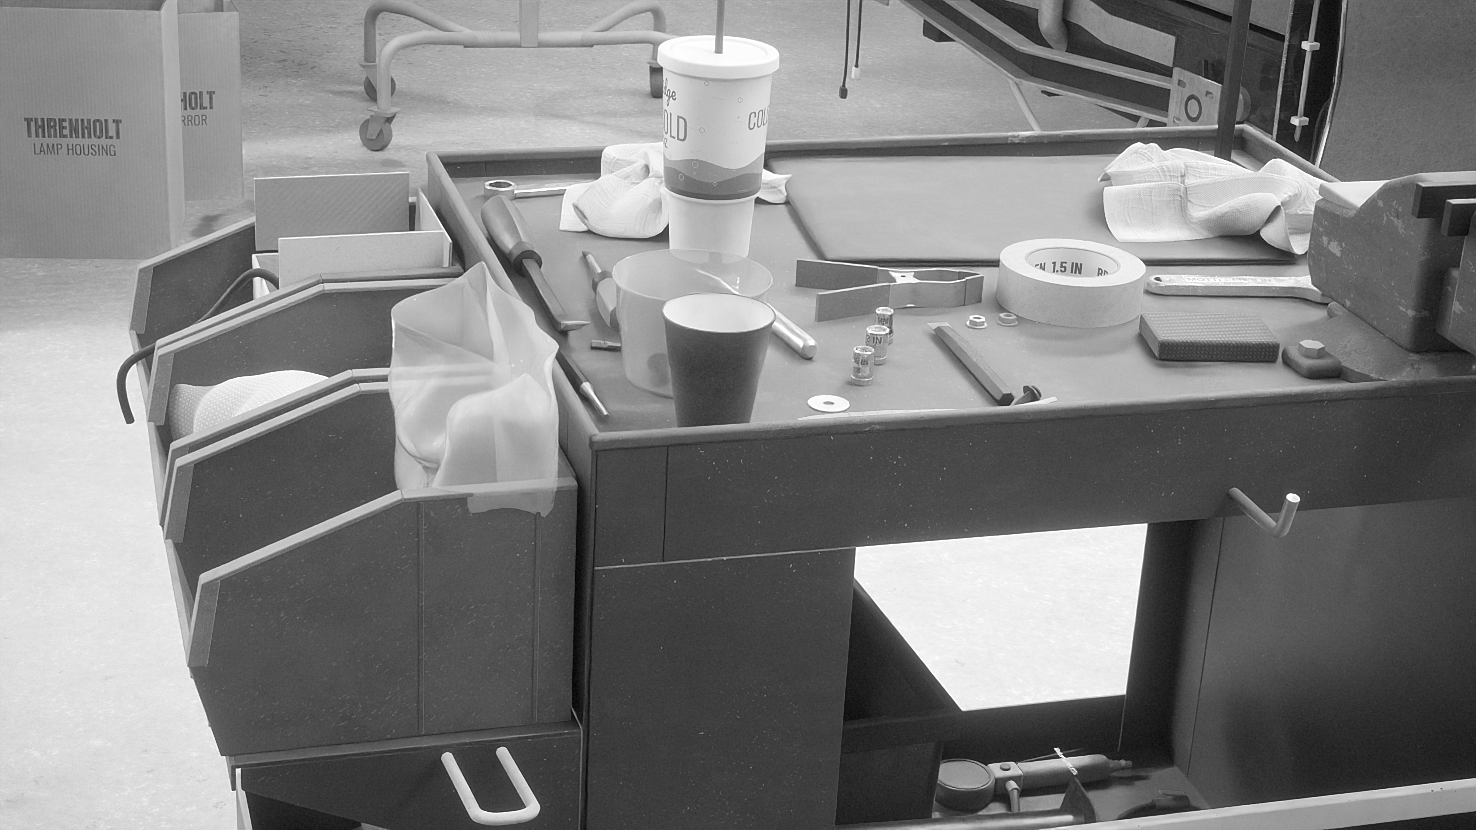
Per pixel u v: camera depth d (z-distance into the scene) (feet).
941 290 6.648
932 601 12.304
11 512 12.724
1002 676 11.612
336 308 6.786
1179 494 6.032
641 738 5.858
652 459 5.586
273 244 7.368
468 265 6.929
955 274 6.736
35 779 10.344
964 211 7.377
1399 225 6.224
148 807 10.187
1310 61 13.915
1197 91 14.485
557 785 5.858
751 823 6.045
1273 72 14.387
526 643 5.734
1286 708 8.222
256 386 6.547
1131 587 12.564
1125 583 12.604
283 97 20.261
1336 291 6.545
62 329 15.162
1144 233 7.279
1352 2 13.374
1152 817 6.390
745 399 5.693
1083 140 8.087
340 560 5.513
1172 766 9.064
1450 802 6.628
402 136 19.390
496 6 23.594
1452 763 7.262
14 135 16.000
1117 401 5.877
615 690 5.786
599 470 5.559
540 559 5.658
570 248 6.978
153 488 13.082
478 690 5.747
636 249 6.999
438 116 19.968
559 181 7.562
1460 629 7.176
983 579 12.564
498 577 5.645
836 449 5.711
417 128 19.618
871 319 6.561
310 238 6.803
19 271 16.087
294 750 5.662
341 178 7.343
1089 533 13.146
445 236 7.017
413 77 21.044
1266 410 6.006
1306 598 8.044
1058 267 6.858
